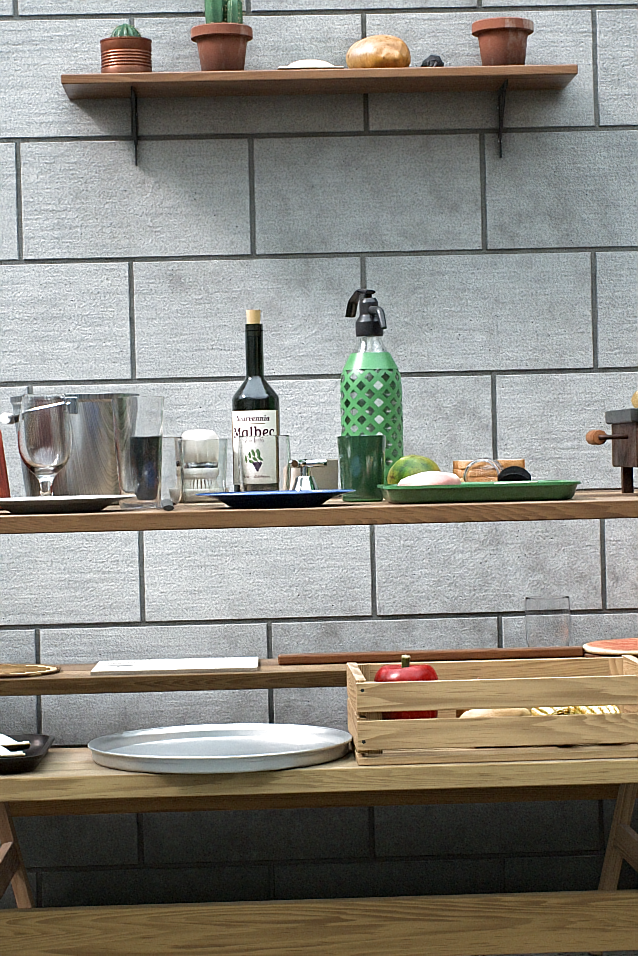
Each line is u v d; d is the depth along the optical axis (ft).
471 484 9.987
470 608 13.545
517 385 13.544
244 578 13.501
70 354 13.457
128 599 13.479
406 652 12.848
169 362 13.476
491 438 13.542
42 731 13.477
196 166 13.468
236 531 13.497
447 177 13.518
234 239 13.481
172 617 13.488
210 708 13.502
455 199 13.521
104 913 8.942
